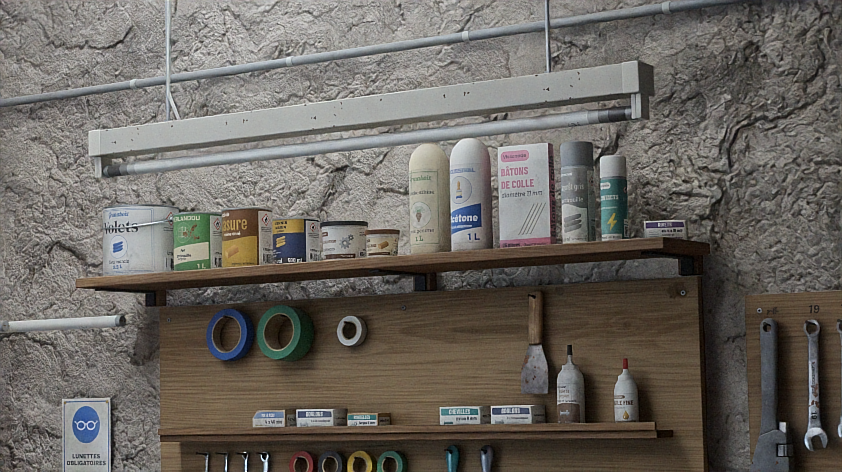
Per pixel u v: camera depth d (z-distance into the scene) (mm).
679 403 3491
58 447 4396
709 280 3521
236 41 4177
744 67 3507
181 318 4159
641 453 3527
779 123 3478
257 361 4036
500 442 3695
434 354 3791
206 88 4211
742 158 3512
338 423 3856
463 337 3757
